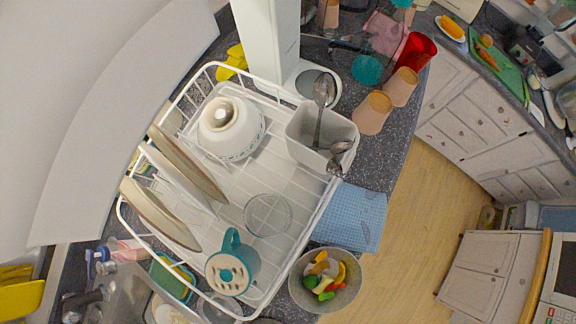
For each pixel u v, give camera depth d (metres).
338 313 1.142
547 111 0.494
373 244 0.396
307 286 0.363
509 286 0.555
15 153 0.051
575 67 0.360
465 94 0.743
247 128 0.389
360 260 1.232
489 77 0.536
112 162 0.142
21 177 0.057
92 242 0.369
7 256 0.052
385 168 0.442
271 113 0.469
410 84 0.404
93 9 0.061
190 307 0.368
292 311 0.371
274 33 0.300
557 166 0.520
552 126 0.482
